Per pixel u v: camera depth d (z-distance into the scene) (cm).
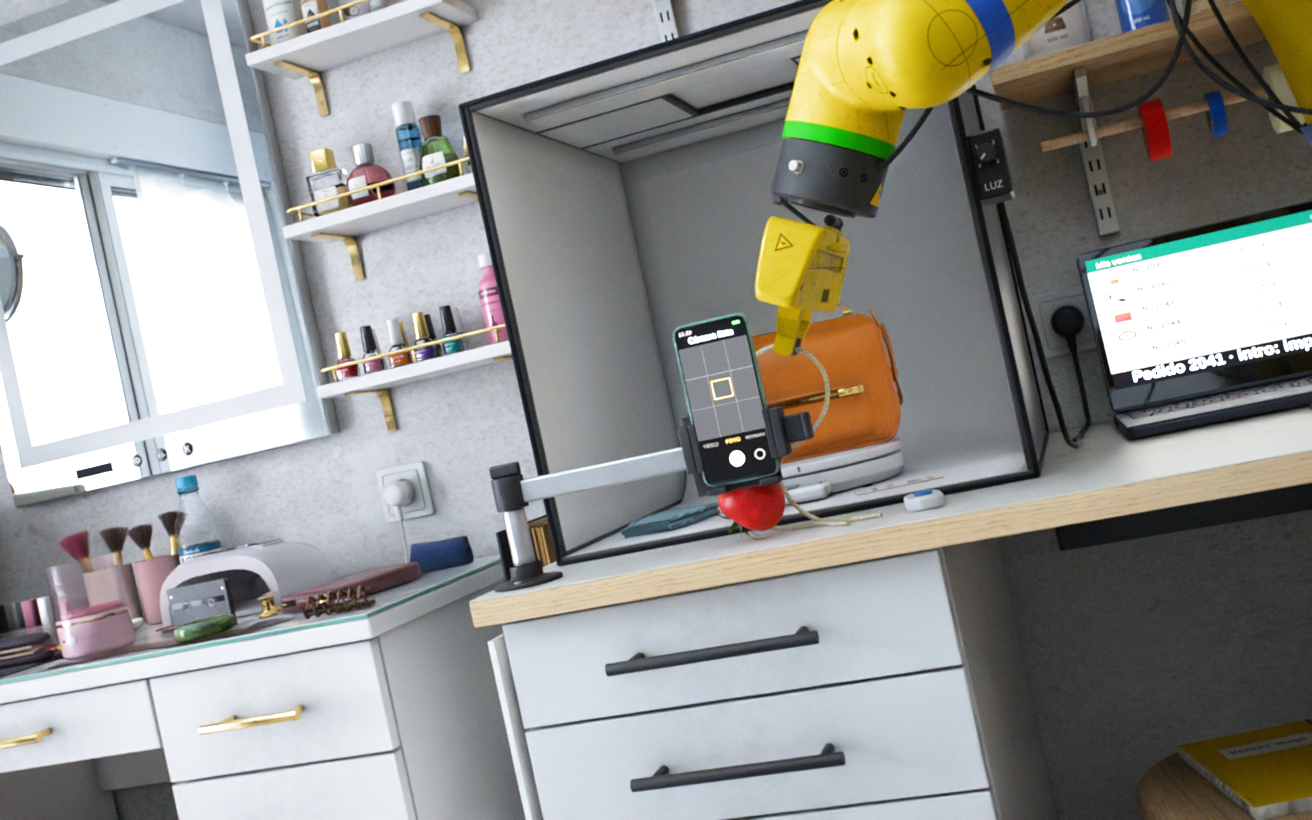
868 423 150.1
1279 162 168.6
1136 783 177.6
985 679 128.8
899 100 108.9
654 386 182.6
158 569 207.7
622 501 161.3
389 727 157.5
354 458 208.6
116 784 219.8
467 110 141.9
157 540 219.9
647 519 146.8
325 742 159.9
